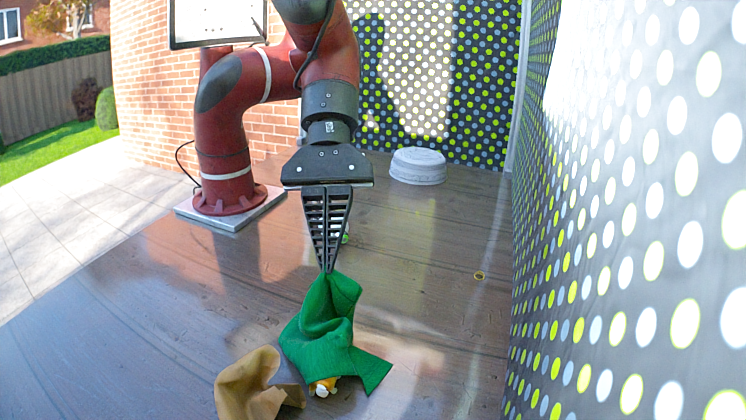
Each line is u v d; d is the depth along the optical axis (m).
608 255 0.188
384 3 1.052
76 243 1.903
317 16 0.362
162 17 2.467
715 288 0.071
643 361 0.107
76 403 0.293
